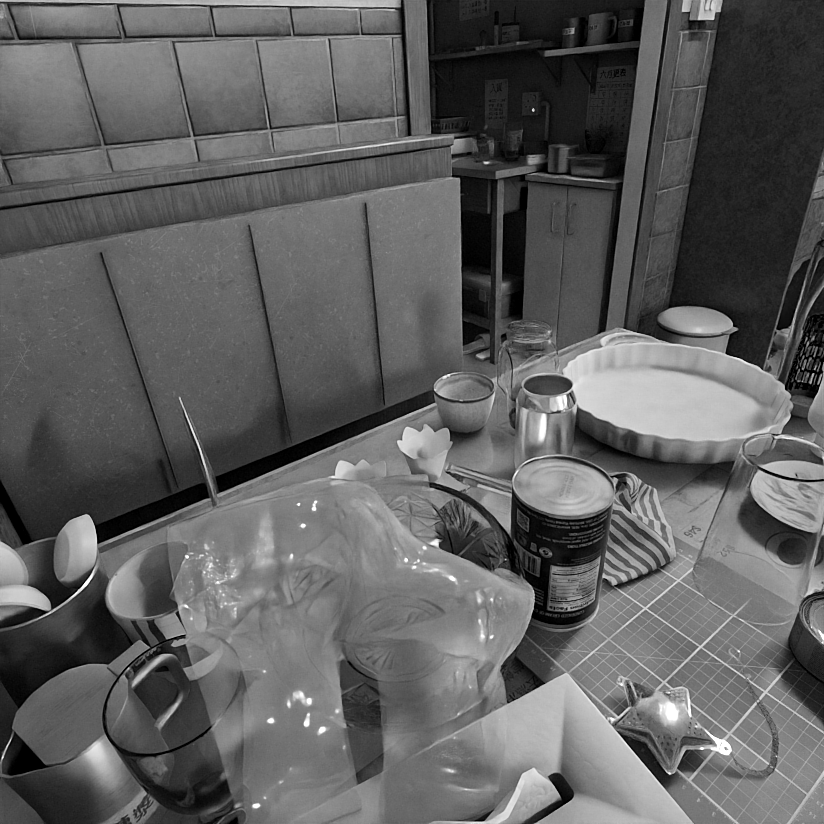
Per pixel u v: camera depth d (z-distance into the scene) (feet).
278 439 3.918
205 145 3.524
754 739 1.281
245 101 3.567
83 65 3.034
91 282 2.890
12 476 3.011
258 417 3.754
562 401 1.983
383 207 3.730
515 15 7.529
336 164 3.573
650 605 1.619
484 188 7.571
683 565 1.742
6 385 2.839
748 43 5.820
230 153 3.627
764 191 6.155
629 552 1.755
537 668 1.468
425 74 4.178
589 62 7.201
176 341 3.248
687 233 6.990
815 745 1.262
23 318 2.775
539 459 1.578
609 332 3.368
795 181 5.894
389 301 4.033
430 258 4.113
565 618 1.535
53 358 2.915
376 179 3.776
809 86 5.535
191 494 3.832
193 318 3.257
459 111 9.284
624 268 6.783
